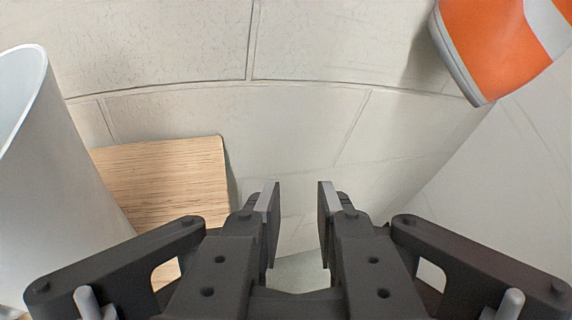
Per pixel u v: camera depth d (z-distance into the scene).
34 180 0.058
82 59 0.183
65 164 0.082
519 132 0.444
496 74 0.208
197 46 0.230
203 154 0.300
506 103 0.478
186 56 0.234
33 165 0.057
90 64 0.192
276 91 0.310
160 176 0.267
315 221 0.738
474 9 0.179
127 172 0.258
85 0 0.144
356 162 0.519
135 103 0.253
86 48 0.178
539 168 0.384
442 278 0.734
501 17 0.162
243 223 0.069
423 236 0.055
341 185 0.588
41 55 0.073
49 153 0.068
